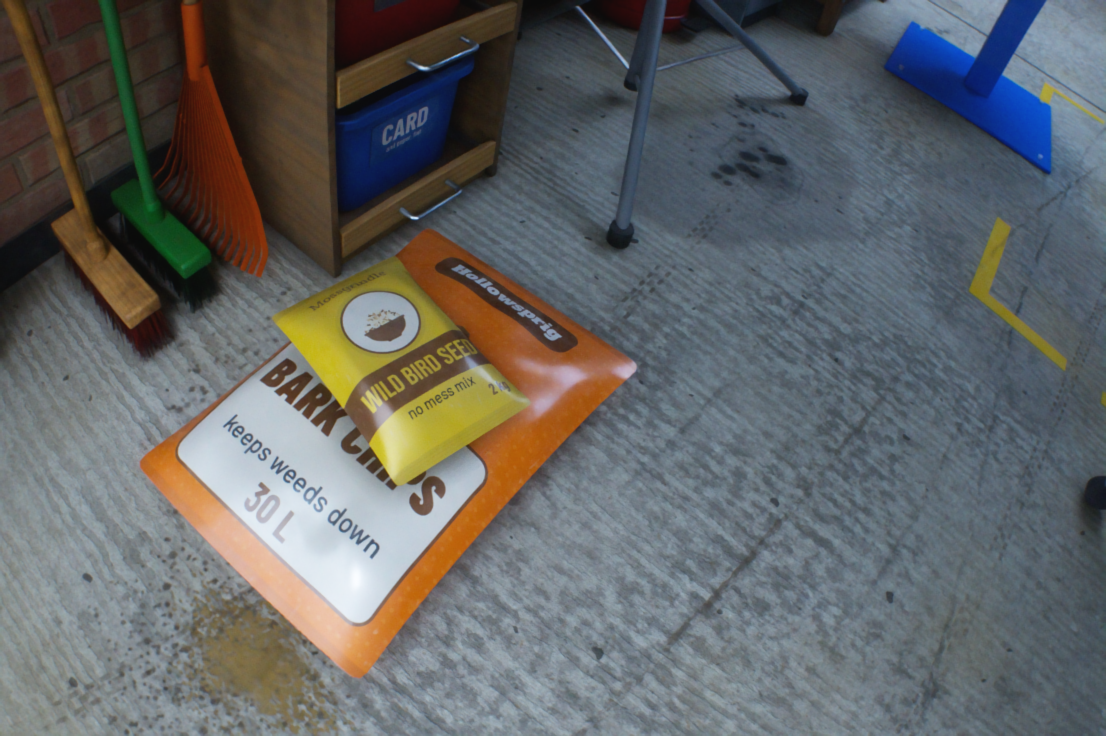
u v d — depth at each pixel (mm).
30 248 1087
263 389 933
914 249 1522
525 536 1000
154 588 864
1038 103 2268
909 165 1738
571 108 1589
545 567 978
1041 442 1260
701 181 1508
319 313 917
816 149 1677
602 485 1063
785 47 1999
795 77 1888
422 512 880
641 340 1228
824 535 1069
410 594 853
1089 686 968
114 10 770
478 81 1268
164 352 1070
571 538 1008
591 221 1377
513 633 920
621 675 908
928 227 1587
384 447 847
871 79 2004
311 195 1094
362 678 855
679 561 1012
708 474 1100
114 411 997
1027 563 1092
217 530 858
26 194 1017
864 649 969
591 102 1617
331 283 1197
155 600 855
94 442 962
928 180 1716
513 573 967
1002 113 2102
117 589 851
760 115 1718
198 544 911
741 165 1569
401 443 846
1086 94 2537
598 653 921
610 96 1645
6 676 749
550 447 1004
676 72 1769
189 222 1216
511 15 1105
